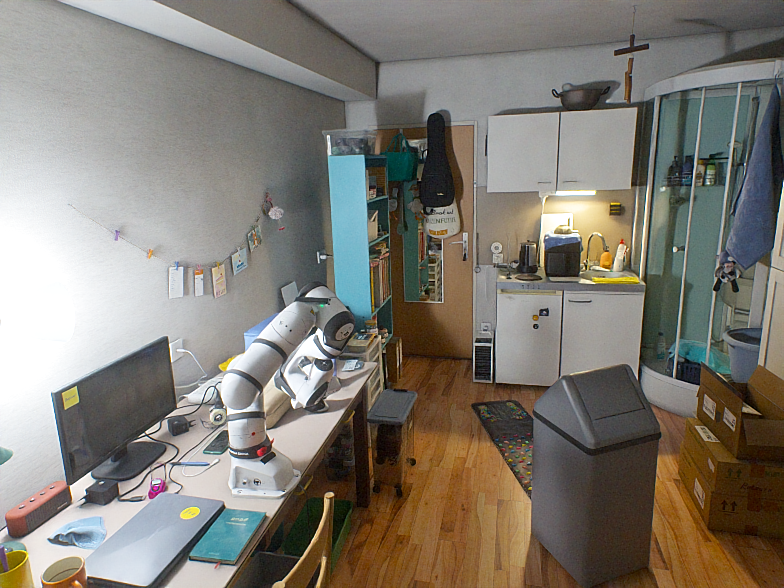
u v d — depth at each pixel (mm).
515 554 2330
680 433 3300
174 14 1820
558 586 2155
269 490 1582
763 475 2339
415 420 3549
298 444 1858
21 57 1545
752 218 2932
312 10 2781
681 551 2331
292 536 2349
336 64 3335
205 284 2453
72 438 1529
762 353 2781
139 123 2012
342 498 2749
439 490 2789
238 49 2364
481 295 4468
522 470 2936
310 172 3666
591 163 3771
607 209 4082
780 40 3609
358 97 4127
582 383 2096
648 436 2071
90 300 1799
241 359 1529
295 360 1818
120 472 1702
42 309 1417
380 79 4251
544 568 2248
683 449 2803
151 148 2078
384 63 4216
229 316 2665
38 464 1626
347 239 3366
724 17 3274
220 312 2583
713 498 2423
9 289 1518
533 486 2375
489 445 3212
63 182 1686
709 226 3914
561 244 3859
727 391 2440
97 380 1609
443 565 2278
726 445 2464
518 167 3889
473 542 2407
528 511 2607
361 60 3859
